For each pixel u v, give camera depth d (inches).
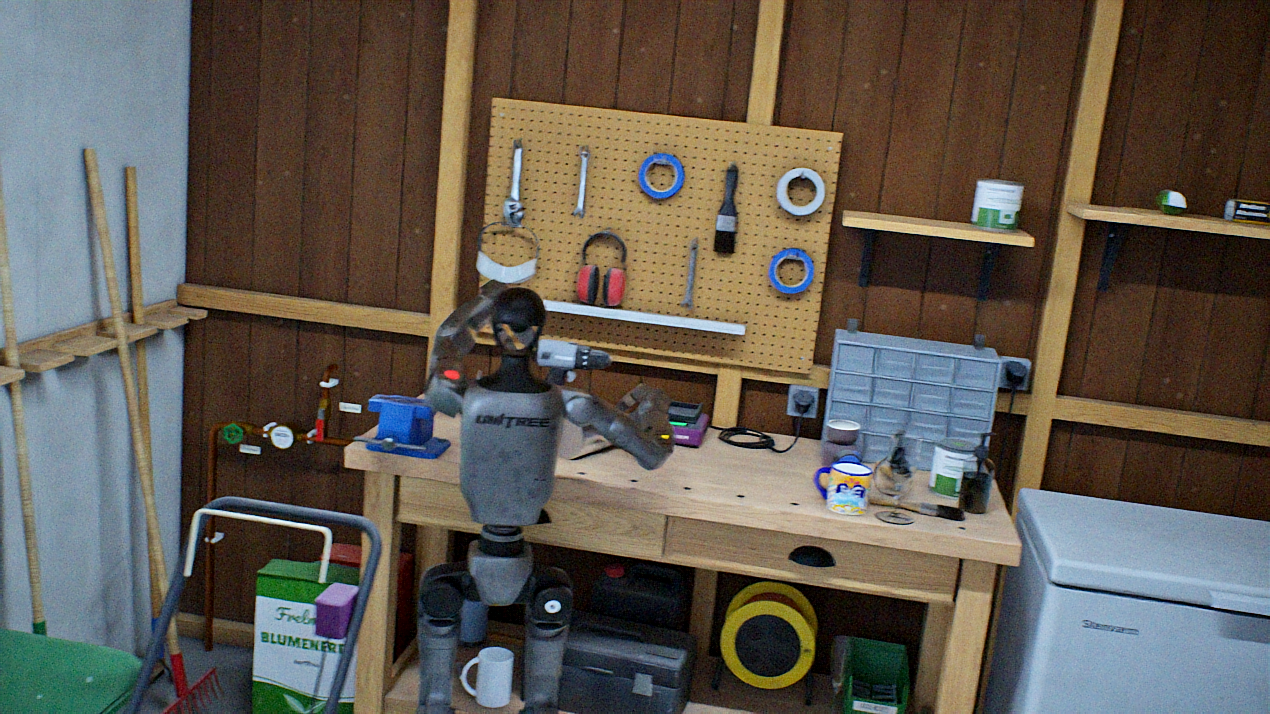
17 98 106.23
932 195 123.51
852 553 106.74
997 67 120.15
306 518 85.34
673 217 125.20
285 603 122.78
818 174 121.99
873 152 123.65
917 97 121.93
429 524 113.43
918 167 123.21
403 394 137.05
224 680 136.55
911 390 119.43
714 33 123.96
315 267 135.87
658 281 126.73
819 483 106.51
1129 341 123.08
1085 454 125.96
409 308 134.98
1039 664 105.19
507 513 99.26
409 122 130.94
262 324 138.23
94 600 128.56
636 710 115.61
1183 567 103.80
